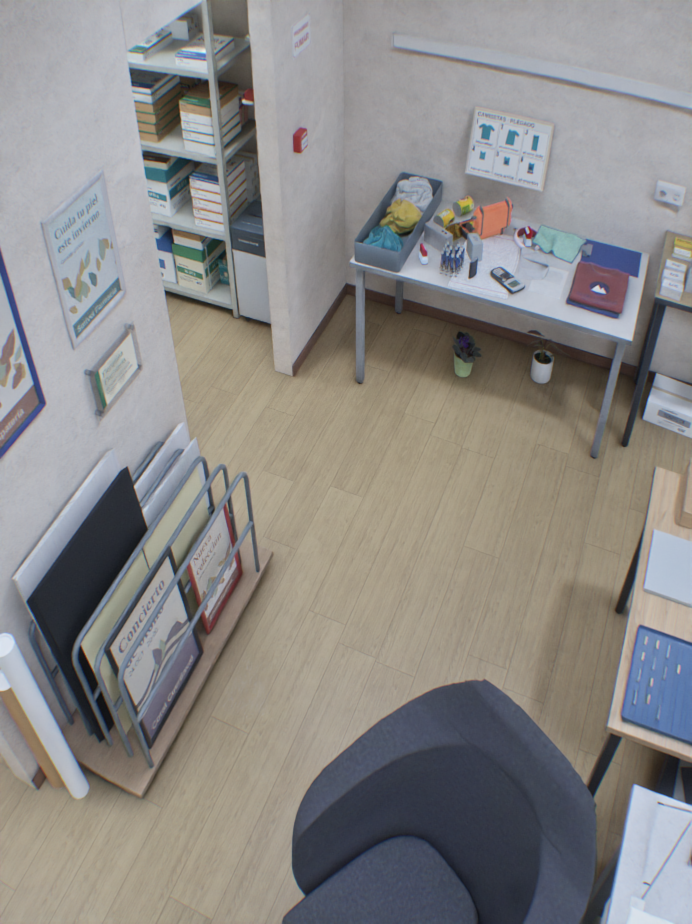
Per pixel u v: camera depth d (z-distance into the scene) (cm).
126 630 286.3
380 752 238.3
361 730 333.0
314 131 418.4
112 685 305.7
